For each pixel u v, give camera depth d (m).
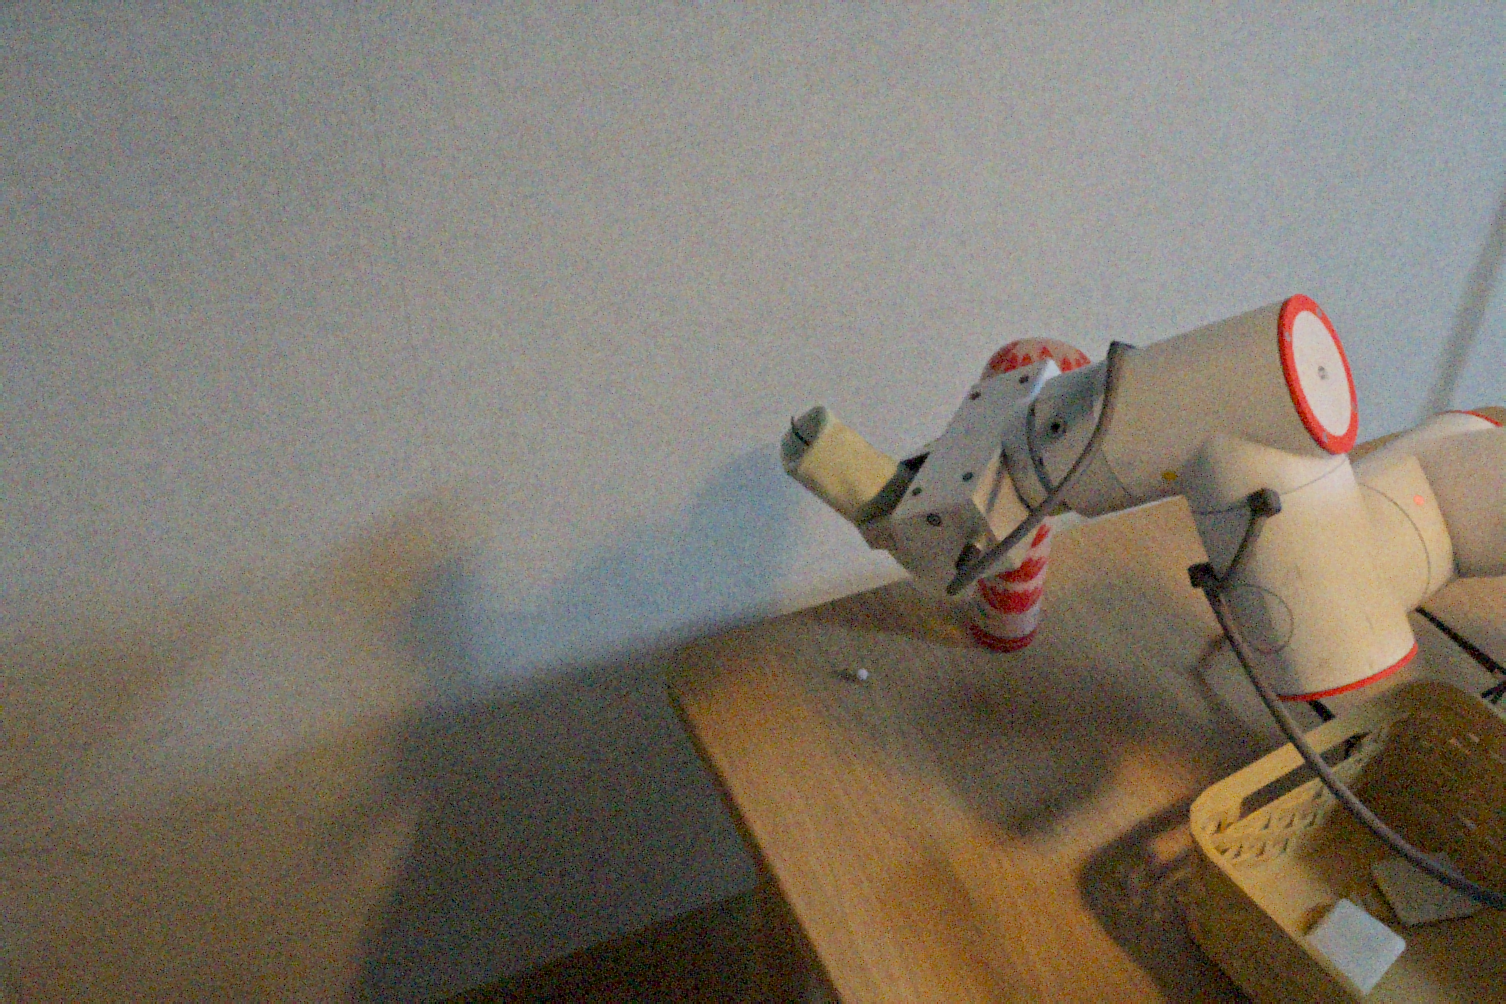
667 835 1.561
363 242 1.024
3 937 1.270
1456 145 1.419
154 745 1.212
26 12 0.855
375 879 1.417
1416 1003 0.842
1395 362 1.585
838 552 1.407
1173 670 1.048
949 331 1.296
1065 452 0.759
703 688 1.032
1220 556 0.735
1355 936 0.863
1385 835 0.639
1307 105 1.309
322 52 0.937
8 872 1.229
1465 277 1.546
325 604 1.197
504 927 1.542
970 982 0.854
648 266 1.130
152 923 1.332
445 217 1.038
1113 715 1.015
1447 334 1.593
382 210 1.016
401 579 1.214
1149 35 1.193
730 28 1.040
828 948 0.871
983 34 1.128
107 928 1.313
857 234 1.193
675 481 1.271
